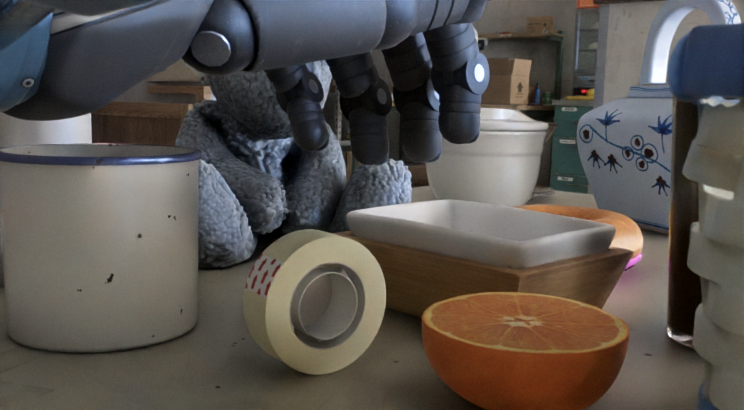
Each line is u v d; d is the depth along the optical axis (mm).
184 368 317
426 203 455
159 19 236
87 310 327
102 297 327
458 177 705
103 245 324
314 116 398
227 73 267
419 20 303
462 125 373
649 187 664
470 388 261
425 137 393
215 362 324
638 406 288
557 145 4935
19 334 337
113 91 245
